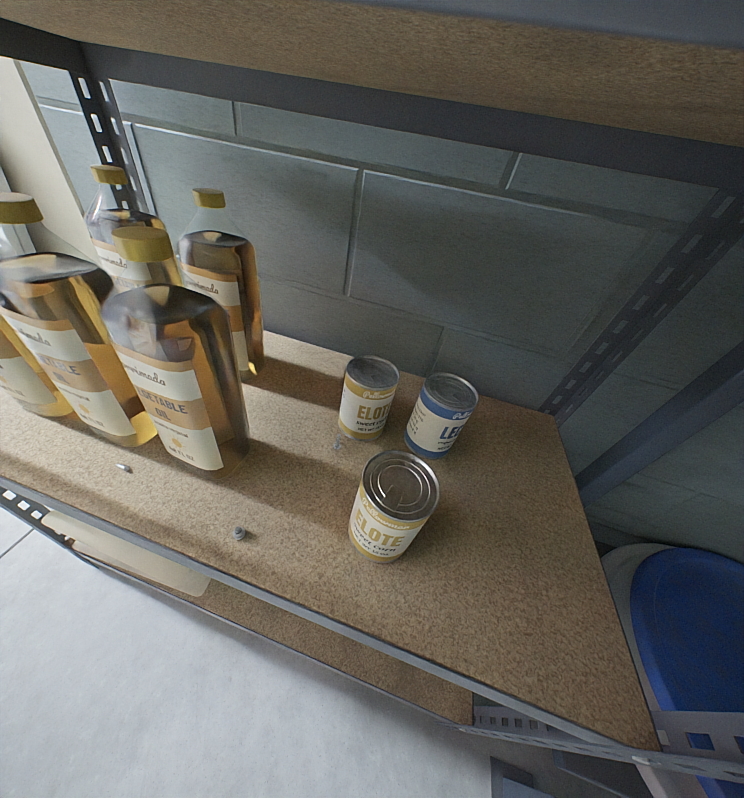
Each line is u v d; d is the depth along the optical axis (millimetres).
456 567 326
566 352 499
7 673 550
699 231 344
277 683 590
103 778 481
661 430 444
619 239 386
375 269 506
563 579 333
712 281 384
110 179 365
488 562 335
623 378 496
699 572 629
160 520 320
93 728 517
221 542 312
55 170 573
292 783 503
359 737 552
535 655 277
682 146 307
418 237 455
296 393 502
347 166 427
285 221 501
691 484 586
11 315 259
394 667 542
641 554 668
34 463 348
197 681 576
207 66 383
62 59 399
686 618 548
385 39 175
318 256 522
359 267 512
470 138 351
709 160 307
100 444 379
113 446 379
